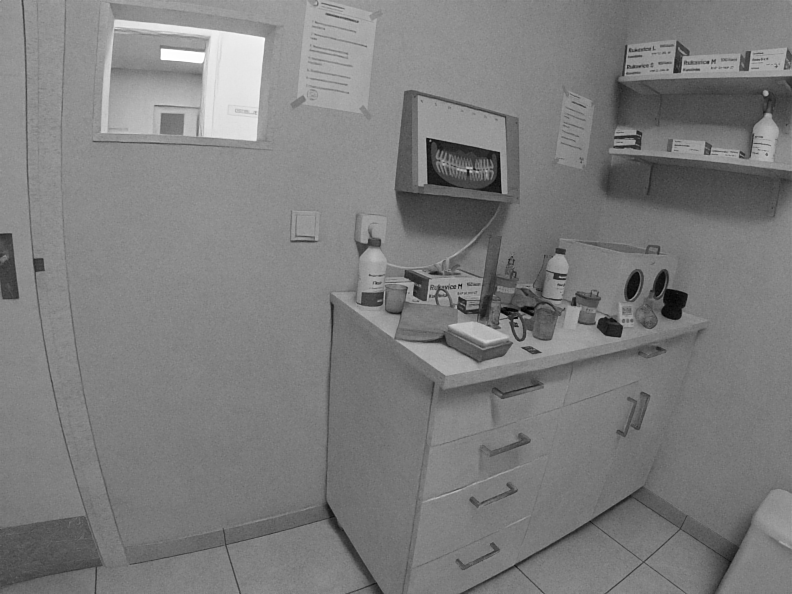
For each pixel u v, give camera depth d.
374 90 1.161
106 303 0.959
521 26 1.346
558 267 1.404
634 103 1.671
